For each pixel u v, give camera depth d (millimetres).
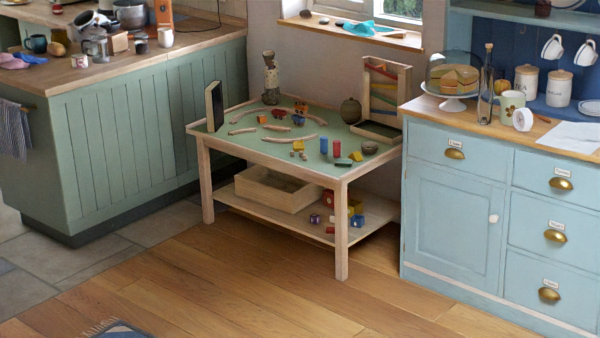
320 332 3790
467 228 3804
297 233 4608
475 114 3695
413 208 3969
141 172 4651
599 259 3425
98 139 4376
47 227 4633
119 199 4585
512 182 3570
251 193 4579
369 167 4012
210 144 4489
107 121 4389
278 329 3819
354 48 4486
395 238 4530
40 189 4436
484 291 3861
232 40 4904
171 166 4807
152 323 3891
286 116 4630
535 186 3501
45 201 4445
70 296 4117
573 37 3667
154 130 4643
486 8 3715
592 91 3693
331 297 4038
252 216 4800
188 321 3896
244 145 4281
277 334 3785
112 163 4485
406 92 4184
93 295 4117
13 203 4685
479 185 3681
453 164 3733
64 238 4552
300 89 4848
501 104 3567
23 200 4598
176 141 4786
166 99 4650
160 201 4893
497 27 3883
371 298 4022
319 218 4344
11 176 4594
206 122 4583
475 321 3839
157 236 4624
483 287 3857
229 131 4425
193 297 4072
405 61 4296
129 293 4122
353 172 3923
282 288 4127
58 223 4434
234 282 4181
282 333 3791
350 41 4488
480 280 3854
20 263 4413
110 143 4441
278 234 4603
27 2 5552
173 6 5301
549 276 3606
